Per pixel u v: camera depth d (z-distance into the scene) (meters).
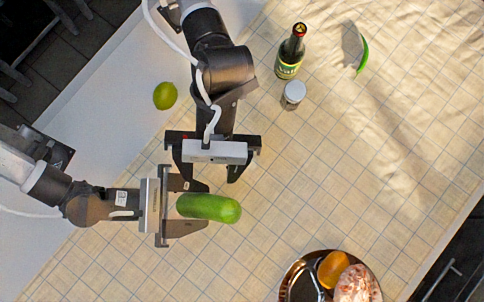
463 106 1.026
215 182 0.996
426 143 1.012
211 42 0.528
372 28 1.054
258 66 1.039
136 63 1.040
